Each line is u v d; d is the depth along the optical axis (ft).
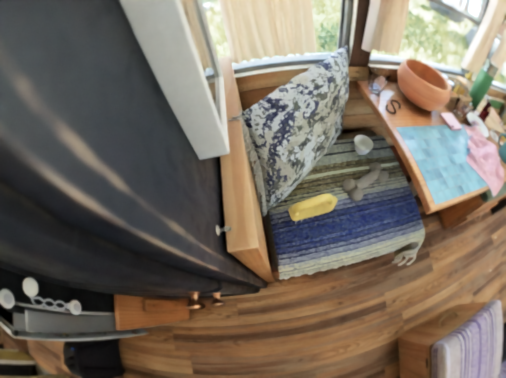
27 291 0.767
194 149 0.739
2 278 0.586
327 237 2.077
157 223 0.398
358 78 2.025
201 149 0.746
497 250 2.545
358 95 2.265
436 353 1.344
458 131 1.540
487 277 2.395
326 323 2.992
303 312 3.151
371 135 2.677
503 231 2.660
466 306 1.917
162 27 0.338
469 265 2.710
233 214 0.980
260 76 1.981
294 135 1.582
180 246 0.487
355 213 2.124
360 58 1.766
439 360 1.241
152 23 0.321
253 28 1.387
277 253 2.123
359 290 3.146
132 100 0.345
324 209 2.073
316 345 2.837
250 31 1.424
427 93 1.423
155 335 3.201
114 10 0.240
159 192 0.430
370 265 3.305
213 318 3.292
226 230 0.892
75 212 0.227
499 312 1.087
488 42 0.873
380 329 2.728
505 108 1.729
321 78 1.509
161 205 0.429
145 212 0.360
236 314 3.287
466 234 3.030
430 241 3.218
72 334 1.482
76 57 0.178
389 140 3.145
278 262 2.076
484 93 1.308
